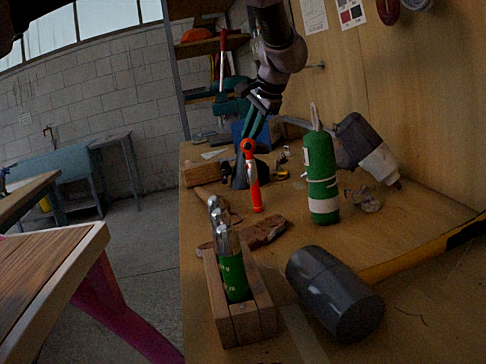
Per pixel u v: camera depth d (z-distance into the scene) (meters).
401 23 0.611
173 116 3.937
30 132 3.622
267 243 0.590
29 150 3.683
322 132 0.565
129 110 3.815
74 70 3.529
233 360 0.336
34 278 0.276
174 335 1.593
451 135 0.565
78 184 3.944
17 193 1.788
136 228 3.092
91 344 1.552
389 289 0.399
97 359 1.434
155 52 3.669
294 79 1.425
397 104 0.733
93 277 0.404
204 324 0.405
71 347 1.524
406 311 0.350
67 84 3.561
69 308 1.902
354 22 0.804
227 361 0.336
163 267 2.306
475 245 0.432
